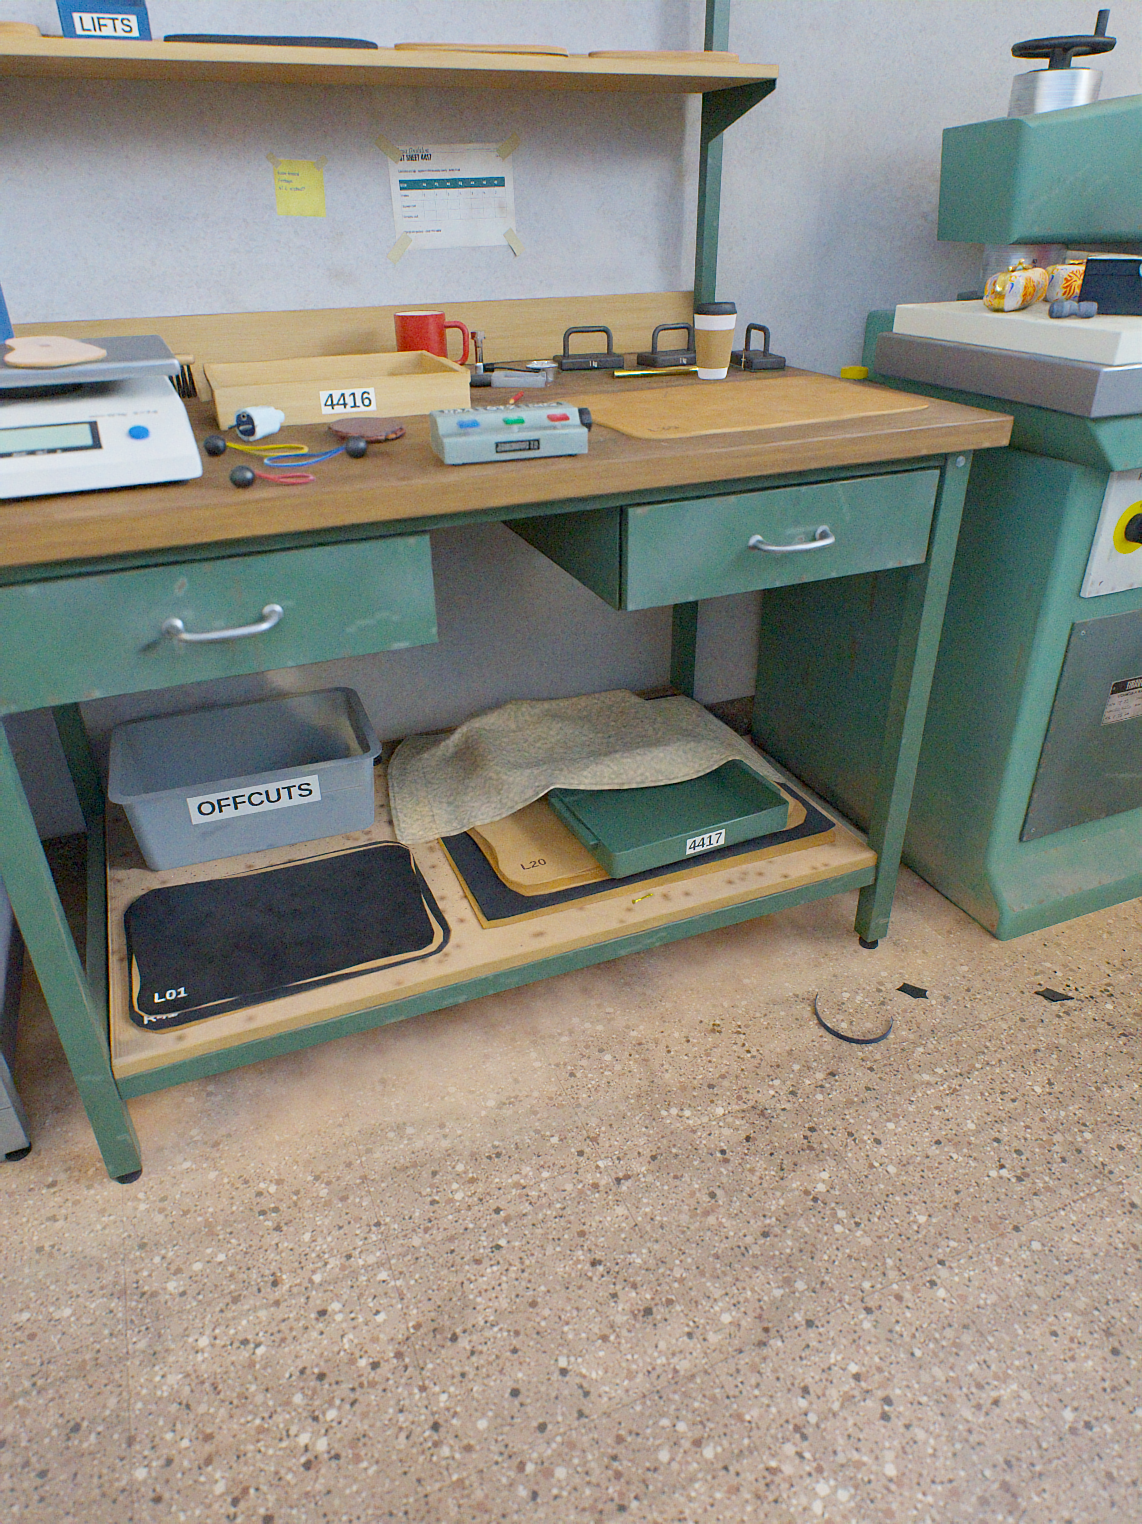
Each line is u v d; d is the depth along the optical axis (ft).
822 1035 5.084
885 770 5.137
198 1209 4.253
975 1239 4.082
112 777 5.164
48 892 3.614
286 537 3.392
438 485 3.393
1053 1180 4.321
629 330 6.020
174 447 3.285
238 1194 4.315
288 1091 4.813
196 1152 4.509
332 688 6.080
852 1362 3.657
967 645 5.446
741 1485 3.312
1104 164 5.363
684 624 6.930
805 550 4.057
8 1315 3.856
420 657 6.595
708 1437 3.442
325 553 3.461
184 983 4.458
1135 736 5.610
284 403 4.192
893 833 5.265
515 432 3.551
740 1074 4.868
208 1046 4.221
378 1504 3.278
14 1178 4.401
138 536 3.101
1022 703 5.176
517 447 3.556
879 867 5.355
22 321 4.948
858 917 5.633
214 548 3.318
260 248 5.199
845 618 6.397
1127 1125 4.570
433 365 4.843
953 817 5.831
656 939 4.965
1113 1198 4.239
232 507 3.169
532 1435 3.455
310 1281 3.961
